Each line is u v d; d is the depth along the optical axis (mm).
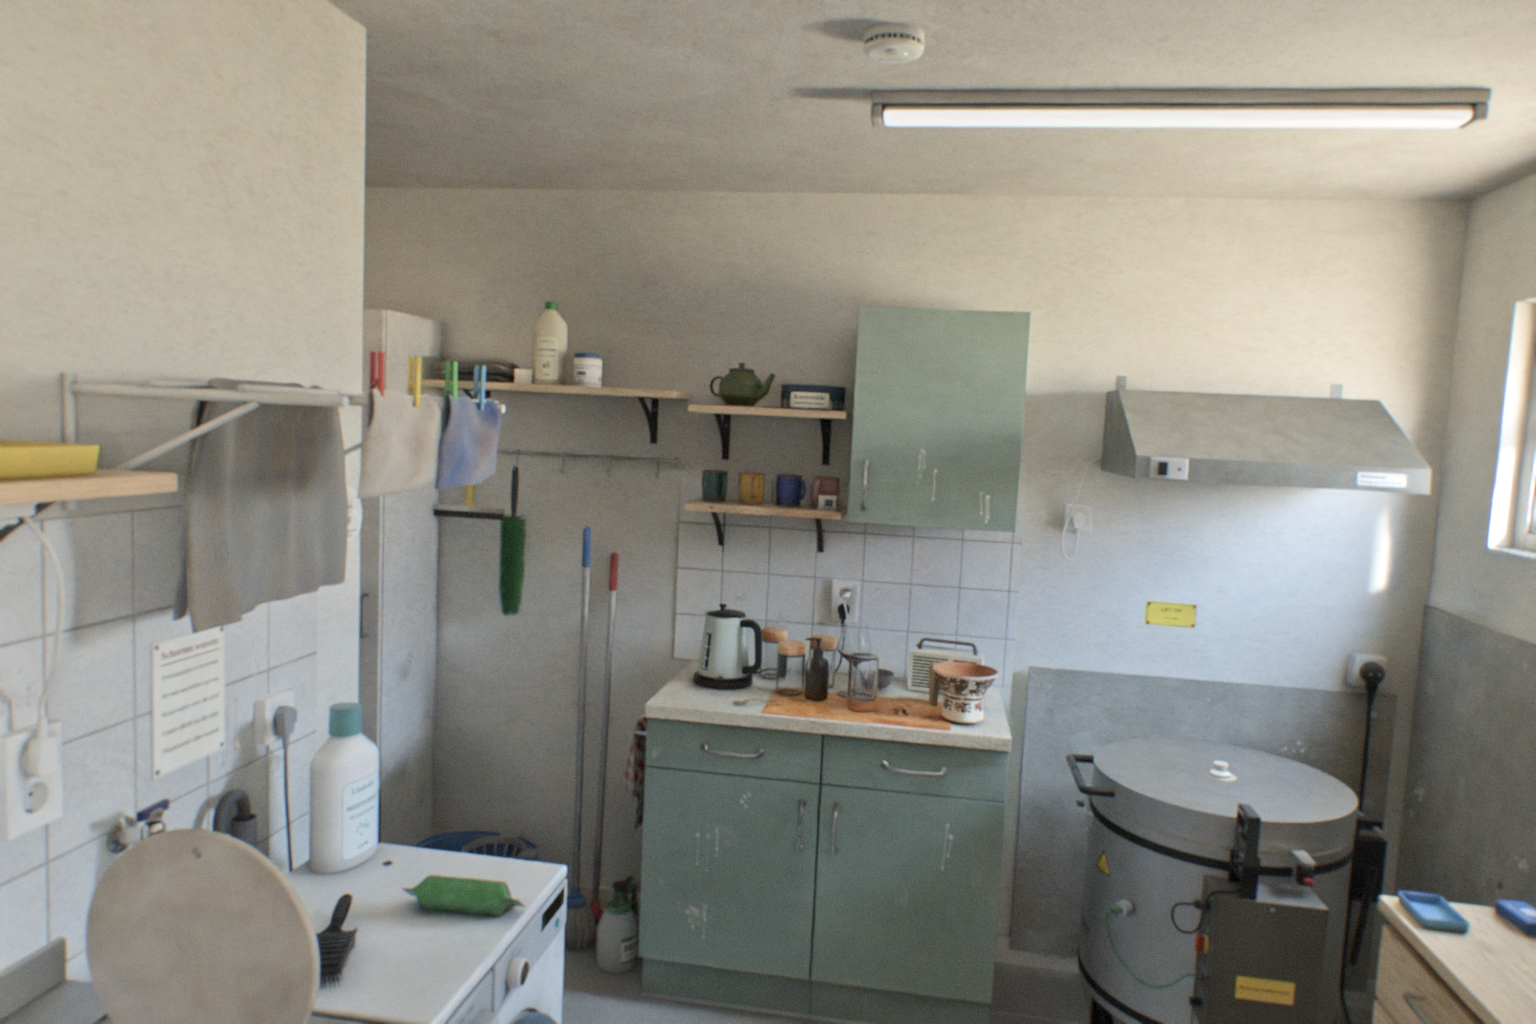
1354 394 3008
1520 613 2548
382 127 2688
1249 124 2124
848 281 3215
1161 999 2452
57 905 1381
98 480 1160
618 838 3490
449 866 1789
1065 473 3157
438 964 1474
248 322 1698
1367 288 2979
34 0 1268
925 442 2920
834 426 3259
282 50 1741
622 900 3156
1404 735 3062
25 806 1318
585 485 3407
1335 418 2732
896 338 2909
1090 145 2541
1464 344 2900
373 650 3149
